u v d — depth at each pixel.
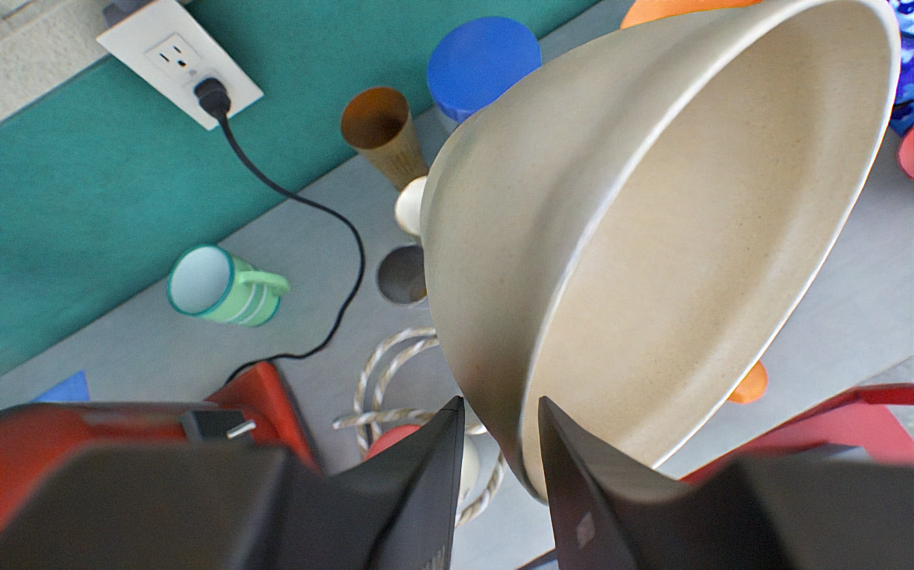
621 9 0.602
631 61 0.094
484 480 0.479
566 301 0.227
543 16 0.595
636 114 0.081
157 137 0.477
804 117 0.149
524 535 0.455
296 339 0.579
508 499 0.468
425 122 0.626
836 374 0.431
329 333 0.564
